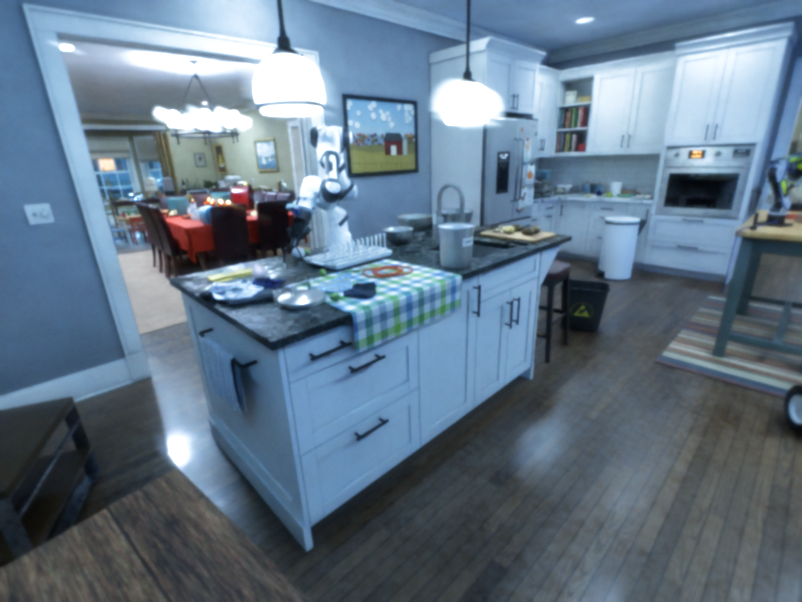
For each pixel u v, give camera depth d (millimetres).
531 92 4266
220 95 7730
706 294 3995
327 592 1366
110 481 1893
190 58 5026
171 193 9285
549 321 2735
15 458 1418
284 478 1528
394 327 1512
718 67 3839
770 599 1280
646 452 1939
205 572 953
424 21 3842
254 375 1467
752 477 1762
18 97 2096
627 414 2226
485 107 2185
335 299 1464
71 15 2156
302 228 1753
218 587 917
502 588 1355
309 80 1453
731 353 2821
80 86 6322
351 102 3515
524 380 2607
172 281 1847
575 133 5391
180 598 896
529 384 2560
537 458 1933
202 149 10983
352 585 1386
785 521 1546
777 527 1523
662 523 1565
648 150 4679
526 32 4536
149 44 2429
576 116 5249
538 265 2324
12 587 931
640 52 4763
